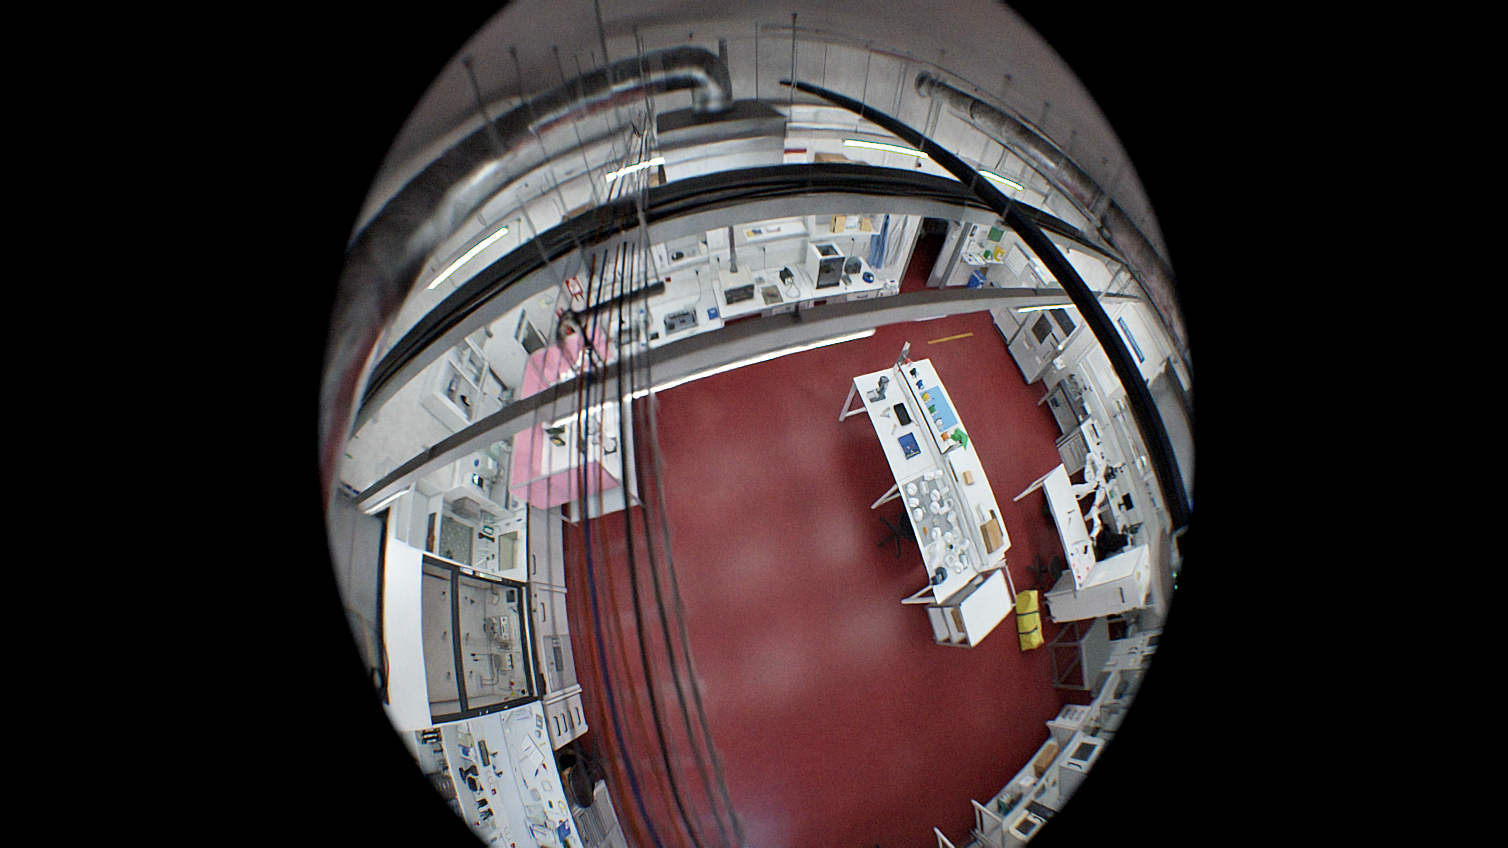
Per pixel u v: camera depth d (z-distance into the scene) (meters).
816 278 3.883
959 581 2.367
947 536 2.484
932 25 0.290
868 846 1.695
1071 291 0.585
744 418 4.204
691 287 4.134
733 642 3.001
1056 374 4.065
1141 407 0.376
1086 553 2.300
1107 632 1.719
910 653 2.832
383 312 0.262
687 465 3.918
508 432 0.709
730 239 3.394
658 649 2.940
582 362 0.530
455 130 0.491
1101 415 3.000
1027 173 3.079
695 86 0.846
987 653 2.668
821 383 4.444
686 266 3.822
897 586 3.199
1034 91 0.325
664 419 4.216
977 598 2.310
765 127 0.941
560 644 2.637
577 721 2.252
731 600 3.207
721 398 4.349
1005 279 4.851
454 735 1.009
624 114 1.997
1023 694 2.271
